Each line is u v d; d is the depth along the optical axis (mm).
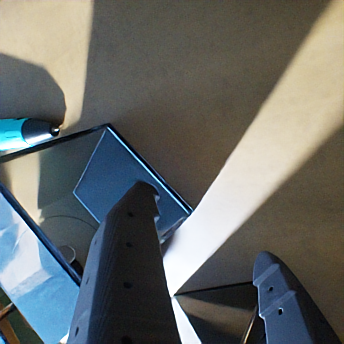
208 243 166
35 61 191
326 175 118
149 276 54
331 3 97
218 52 123
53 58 181
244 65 119
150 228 66
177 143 152
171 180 164
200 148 146
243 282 162
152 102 152
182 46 131
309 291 142
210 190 152
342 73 102
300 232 133
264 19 109
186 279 188
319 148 115
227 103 129
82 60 168
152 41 139
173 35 132
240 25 115
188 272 185
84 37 161
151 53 141
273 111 120
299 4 102
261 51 114
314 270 136
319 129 113
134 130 166
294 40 107
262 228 143
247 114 126
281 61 111
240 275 162
